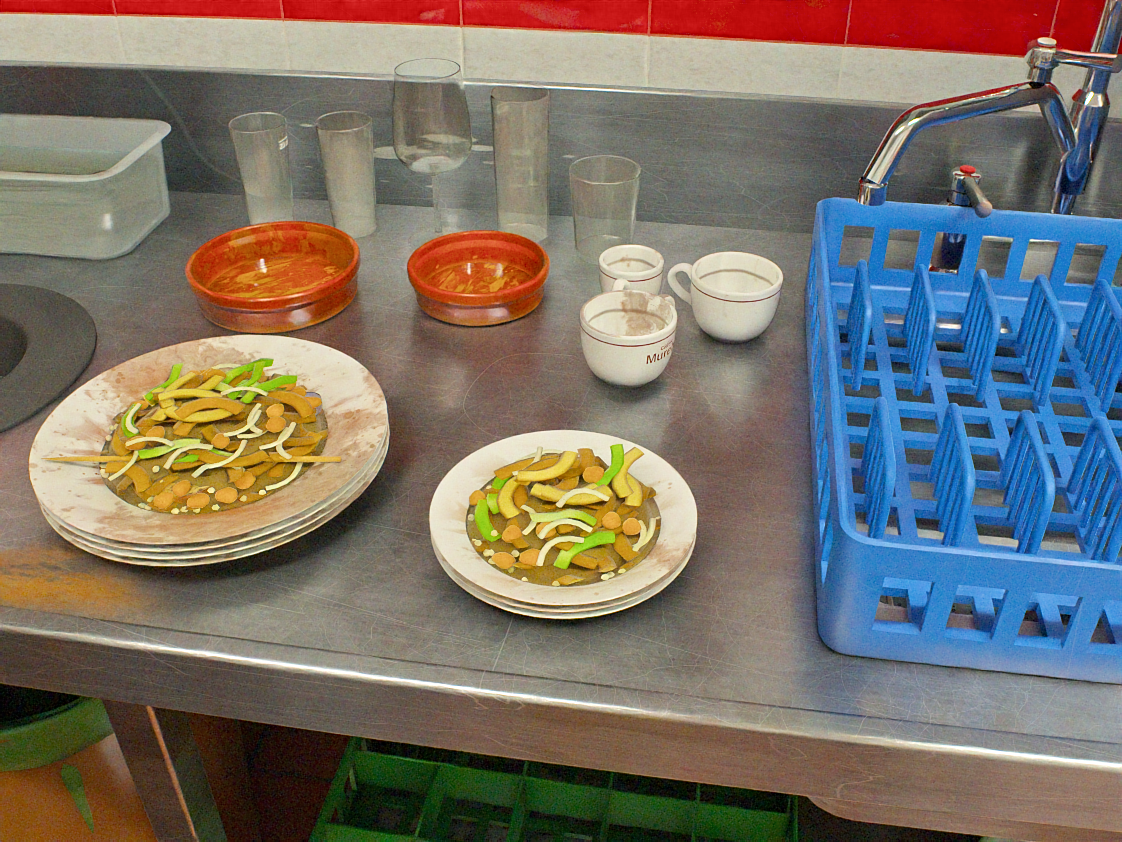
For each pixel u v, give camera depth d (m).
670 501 0.786
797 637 0.716
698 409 0.928
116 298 1.086
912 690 0.679
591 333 0.917
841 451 0.715
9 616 0.705
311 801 1.614
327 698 0.683
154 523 0.755
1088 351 0.970
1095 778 0.615
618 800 1.186
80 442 0.832
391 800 1.262
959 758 0.623
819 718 0.639
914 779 0.640
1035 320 0.960
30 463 0.794
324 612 0.735
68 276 1.125
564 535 0.735
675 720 0.643
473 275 1.108
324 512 0.771
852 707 0.668
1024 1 1.043
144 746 0.802
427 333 1.029
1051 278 1.048
